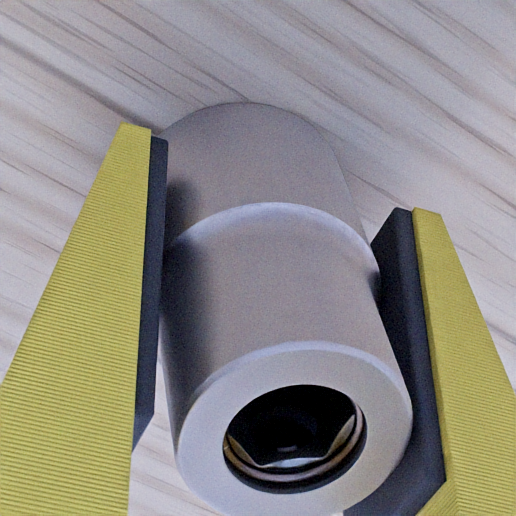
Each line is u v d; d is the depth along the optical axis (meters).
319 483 0.112
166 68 0.130
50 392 0.098
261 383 0.104
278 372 0.104
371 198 0.142
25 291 0.142
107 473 0.095
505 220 0.147
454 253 0.128
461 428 0.112
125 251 0.111
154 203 0.117
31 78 0.128
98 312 0.105
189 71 0.130
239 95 0.133
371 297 0.117
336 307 0.108
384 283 0.127
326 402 0.117
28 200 0.136
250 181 0.120
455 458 0.110
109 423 0.098
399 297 0.123
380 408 0.108
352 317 0.108
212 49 0.129
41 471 0.093
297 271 0.111
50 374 0.099
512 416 0.116
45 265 0.141
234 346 0.104
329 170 0.128
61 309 0.104
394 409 0.108
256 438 0.119
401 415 0.108
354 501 0.113
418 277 0.124
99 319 0.105
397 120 0.137
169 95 0.132
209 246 0.116
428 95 0.136
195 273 0.115
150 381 0.104
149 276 0.111
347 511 0.122
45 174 0.135
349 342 0.105
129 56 0.129
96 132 0.133
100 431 0.097
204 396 0.104
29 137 0.132
